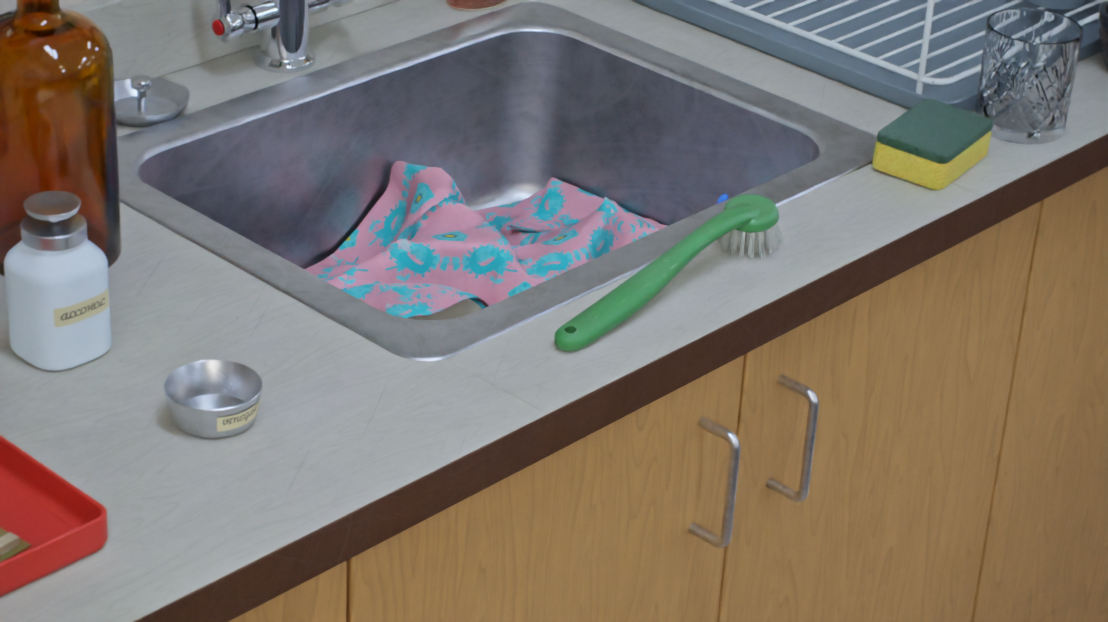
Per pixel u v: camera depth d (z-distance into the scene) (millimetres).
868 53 2137
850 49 2079
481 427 1555
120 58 1983
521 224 2158
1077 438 2279
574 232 2007
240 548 1421
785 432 1870
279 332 1651
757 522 1891
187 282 1708
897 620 2141
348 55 2085
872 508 2025
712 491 1823
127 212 1800
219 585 1395
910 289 1931
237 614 1416
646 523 1771
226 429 1521
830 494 1962
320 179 2045
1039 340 2140
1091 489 2349
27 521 1430
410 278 1934
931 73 2044
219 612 1404
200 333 1644
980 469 2150
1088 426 2288
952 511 2140
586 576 1738
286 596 1493
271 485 1482
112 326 1647
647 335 1673
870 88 2059
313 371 1607
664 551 1804
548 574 1700
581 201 2175
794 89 2067
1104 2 2130
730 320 1698
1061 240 2097
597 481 1702
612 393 1618
